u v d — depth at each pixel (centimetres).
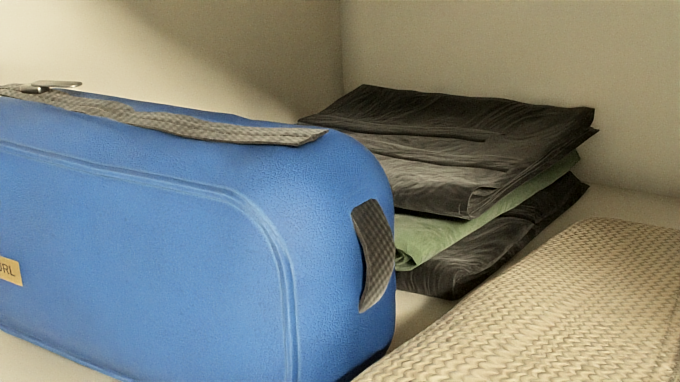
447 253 48.9
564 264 40.7
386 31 68.2
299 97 68.1
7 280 38.7
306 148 32.6
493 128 56.9
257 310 31.2
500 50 62.6
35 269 37.3
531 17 60.4
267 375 32.1
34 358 42.1
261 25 63.4
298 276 30.8
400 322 43.7
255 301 31.1
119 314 34.9
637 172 59.1
